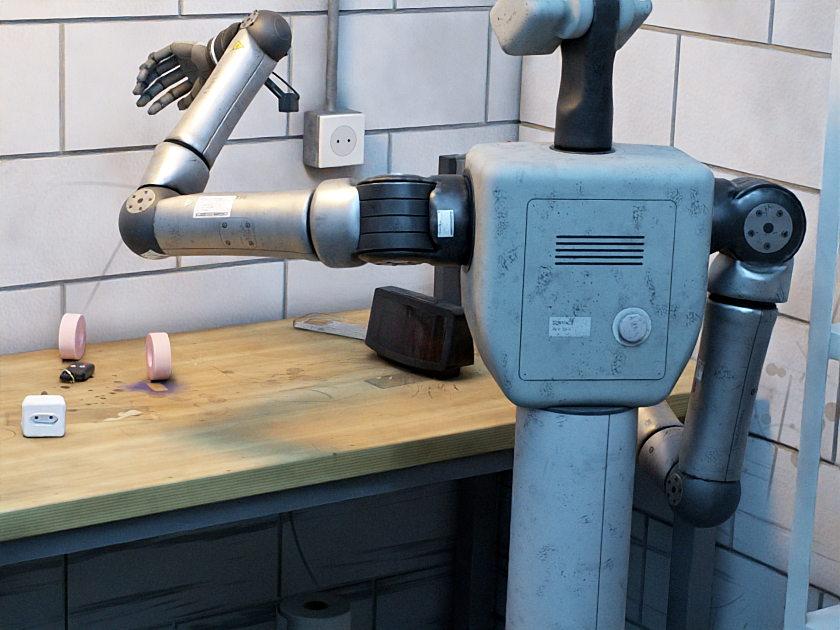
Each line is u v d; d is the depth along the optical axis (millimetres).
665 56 3246
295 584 3518
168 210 2575
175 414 2828
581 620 2502
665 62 3248
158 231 2580
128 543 3305
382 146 3423
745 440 2574
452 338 3019
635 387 2448
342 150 3311
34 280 3106
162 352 2955
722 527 3257
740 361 2530
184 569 3379
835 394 3022
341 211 2445
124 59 3112
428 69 3443
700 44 3177
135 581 3329
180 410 2847
